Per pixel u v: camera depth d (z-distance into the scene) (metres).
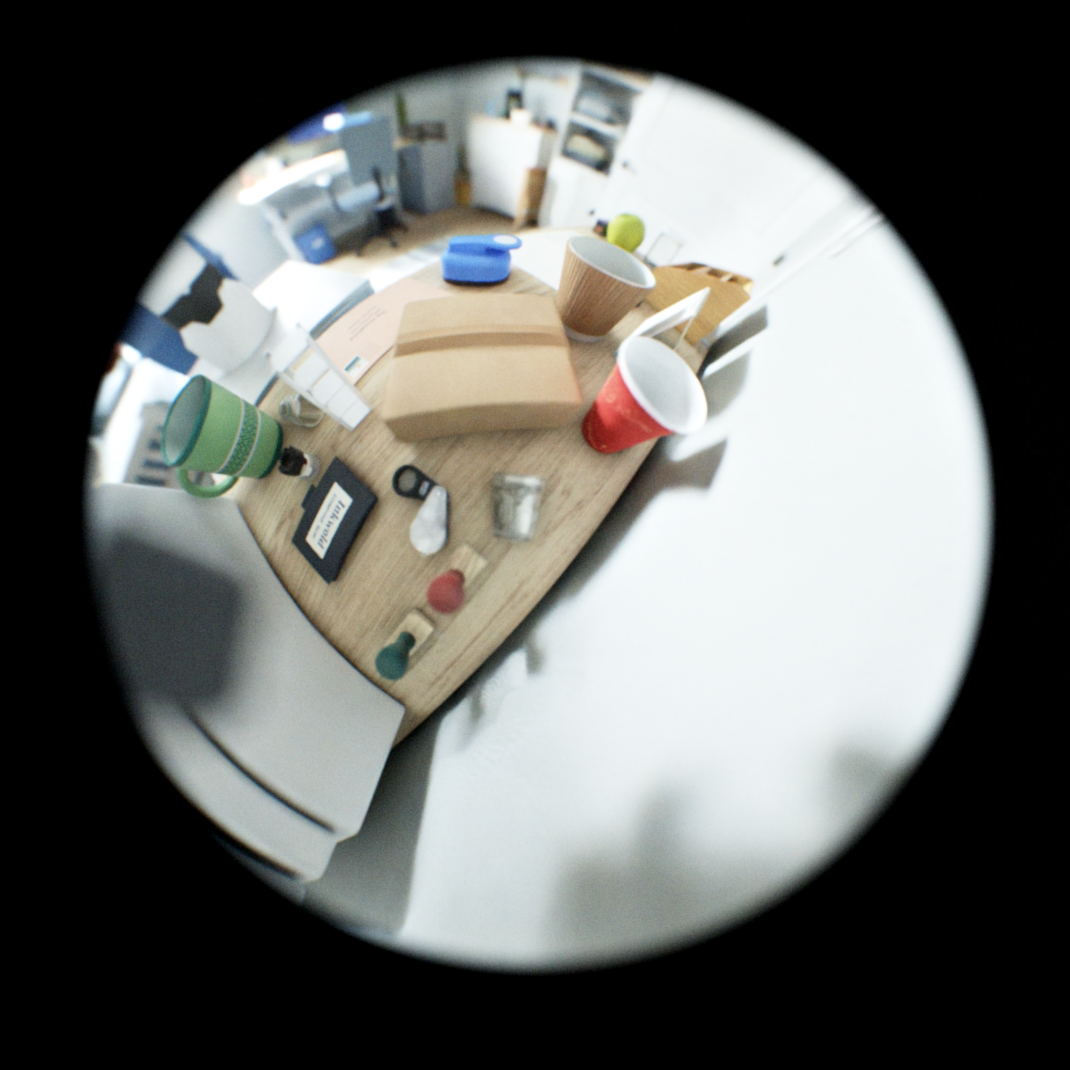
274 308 0.128
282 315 0.141
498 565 0.201
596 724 0.077
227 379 0.117
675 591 0.106
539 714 0.108
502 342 0.150
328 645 0.147
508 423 0.186
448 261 0.154
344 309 0.191
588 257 0.142
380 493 0.179
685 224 0.414
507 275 0.196
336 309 0.177
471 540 0.196
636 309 0.255
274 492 0.145
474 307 0.147
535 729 0.099
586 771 0.056
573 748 0.072
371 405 0.176
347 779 0.055
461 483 0.196
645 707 0.067
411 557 0.184
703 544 0.109
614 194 0.429
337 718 0.092
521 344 0.154
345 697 0.116
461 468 0.196
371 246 0.767
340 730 0.085
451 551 0.192
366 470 0.176
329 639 0.157
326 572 0.151
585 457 0.221
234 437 0.079
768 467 0.087
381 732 0.113
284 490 0.149
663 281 0.205
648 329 0.196
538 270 0.219
